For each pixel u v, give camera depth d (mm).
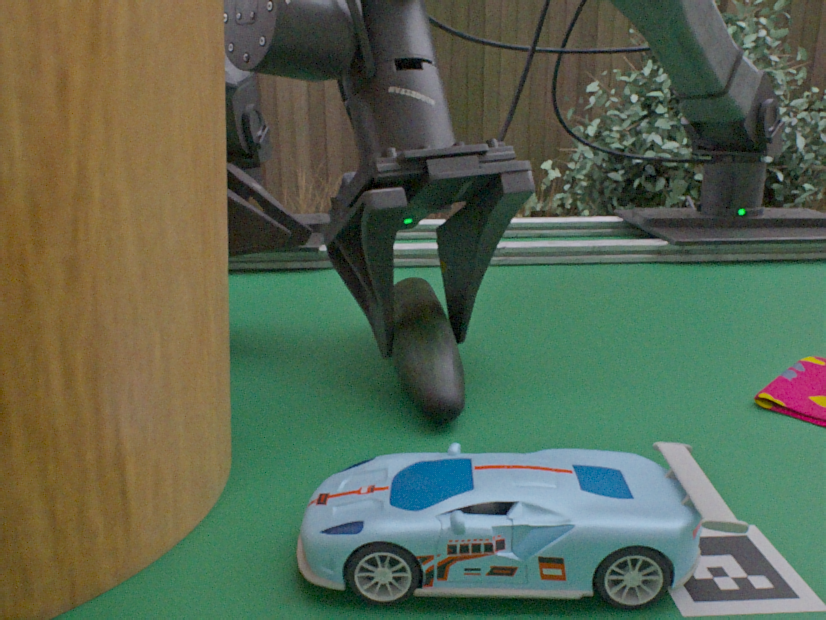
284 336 509
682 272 682
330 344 492
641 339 495
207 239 266
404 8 401
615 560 228
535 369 443
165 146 231
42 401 212
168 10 223
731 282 644
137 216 225
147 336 238
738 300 587
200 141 252
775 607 235
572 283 646
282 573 254
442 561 230
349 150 4452
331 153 4452
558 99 4417
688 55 641
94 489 232
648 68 3386
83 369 220
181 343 255
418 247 709
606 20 4295
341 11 368
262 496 304
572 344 487
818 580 248
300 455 339
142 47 215
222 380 297
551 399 399
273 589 246
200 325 267
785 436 353
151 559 260
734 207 763
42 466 217
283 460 334
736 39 3269
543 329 519
